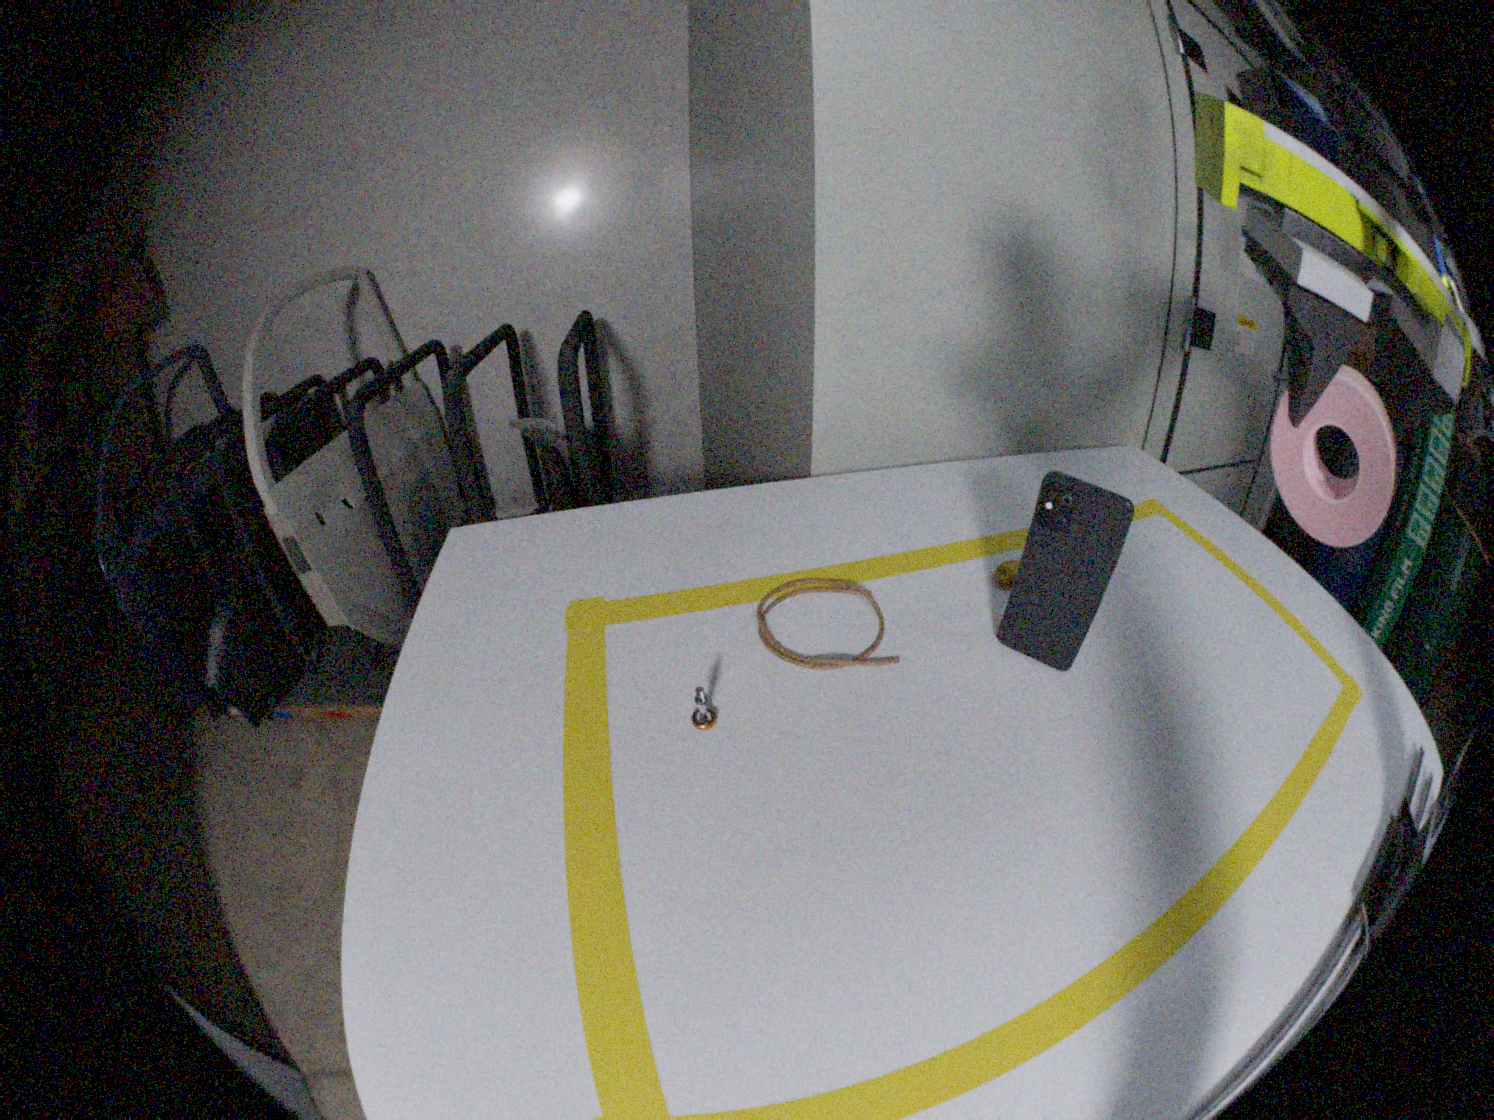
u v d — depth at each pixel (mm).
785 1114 123
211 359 1195
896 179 583
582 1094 125
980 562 524
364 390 899
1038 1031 142
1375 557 856
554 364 1754
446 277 1472
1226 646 372
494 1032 148
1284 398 114
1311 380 86
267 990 282
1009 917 216
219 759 798
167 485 1123
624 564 534
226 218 921
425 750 320
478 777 307
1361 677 259
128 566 623
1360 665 274
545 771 319
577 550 556
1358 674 265
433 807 278
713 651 427
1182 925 165
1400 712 172
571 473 1092
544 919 223
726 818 295
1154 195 644
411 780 294
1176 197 647
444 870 238
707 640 438
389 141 1115
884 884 249
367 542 1042
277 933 456
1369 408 71
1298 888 126
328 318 1374
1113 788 278
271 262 1148
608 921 228
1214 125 58
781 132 643
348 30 706
